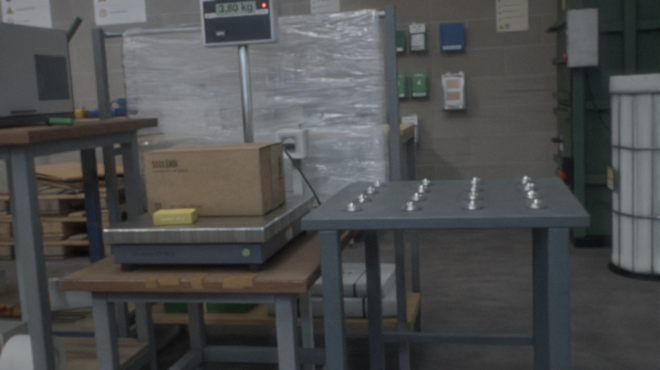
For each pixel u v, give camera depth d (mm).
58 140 1865
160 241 1672
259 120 4993
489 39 4981
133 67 5547
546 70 4931
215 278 1624
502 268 3745
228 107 5433
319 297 2499
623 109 3404
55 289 2733
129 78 5566
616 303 3067
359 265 2717
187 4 5392
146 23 5478
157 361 2664
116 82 5593
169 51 5470
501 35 4961
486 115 5052
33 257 1758
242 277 1614
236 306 2606
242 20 2063
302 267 1684
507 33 4951
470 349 2622
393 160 2222
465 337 2113
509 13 4928
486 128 5064
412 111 5154
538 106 4972
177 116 2592
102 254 2502
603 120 4050
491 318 2956
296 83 5292
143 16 5472
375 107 5205
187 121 2588
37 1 5635
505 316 2972
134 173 2265
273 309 2526
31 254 1759
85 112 2685
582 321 2862
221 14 2073
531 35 4921
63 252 4489
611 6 3963
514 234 4568
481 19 4974
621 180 3461
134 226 1713
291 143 2152
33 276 1766
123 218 5093
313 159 5350
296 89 5307
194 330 2293
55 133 1767
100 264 1826
